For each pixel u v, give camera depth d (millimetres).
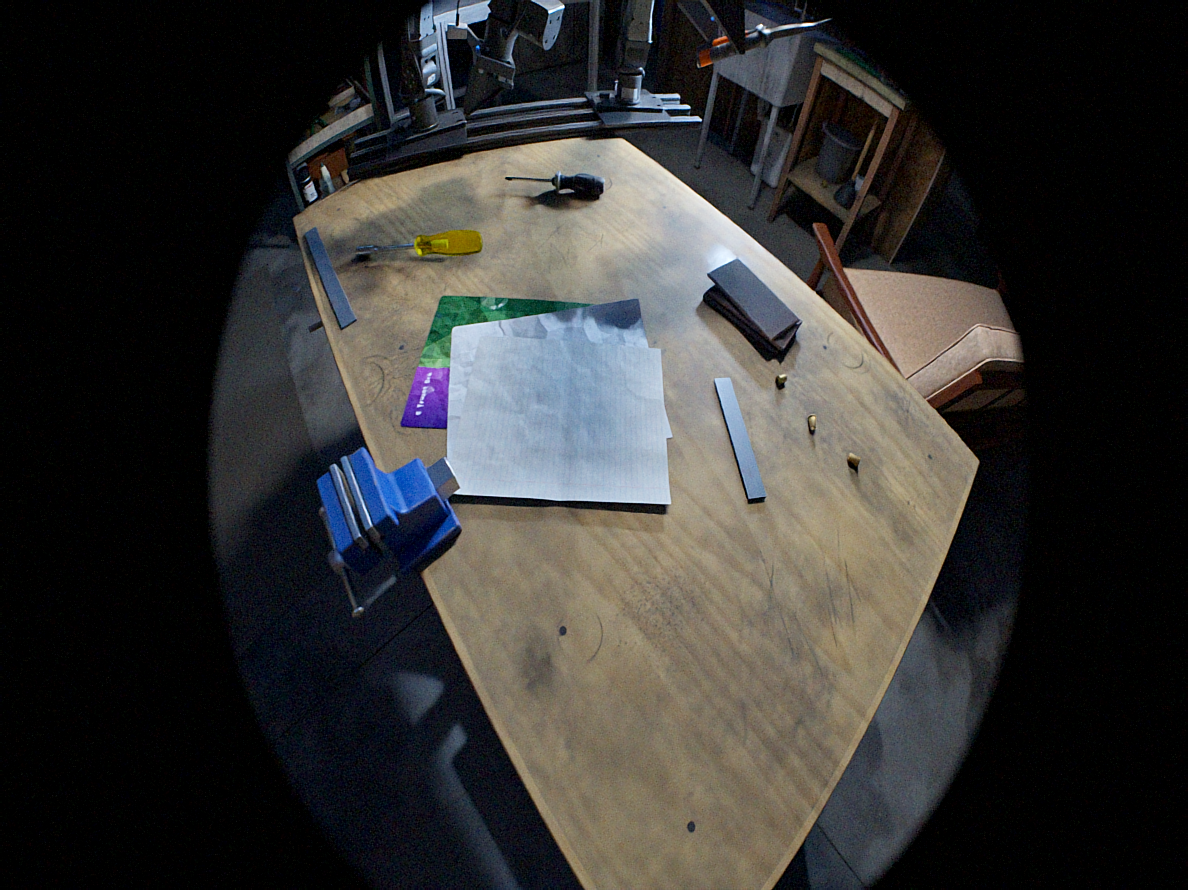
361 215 658
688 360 553
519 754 328
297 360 1497
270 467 1267
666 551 424
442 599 380
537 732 337
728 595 408
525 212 684
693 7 503
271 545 1146
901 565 439
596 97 874
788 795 328
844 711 363
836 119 2013
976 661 1174
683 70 2706
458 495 431
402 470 374
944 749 1041
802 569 428
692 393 526
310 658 1021
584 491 443
